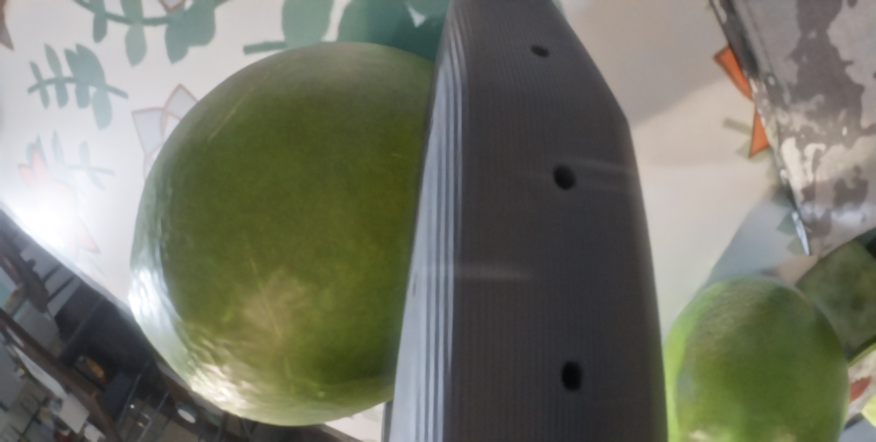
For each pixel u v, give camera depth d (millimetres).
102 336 2299
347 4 69
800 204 64
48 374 917
